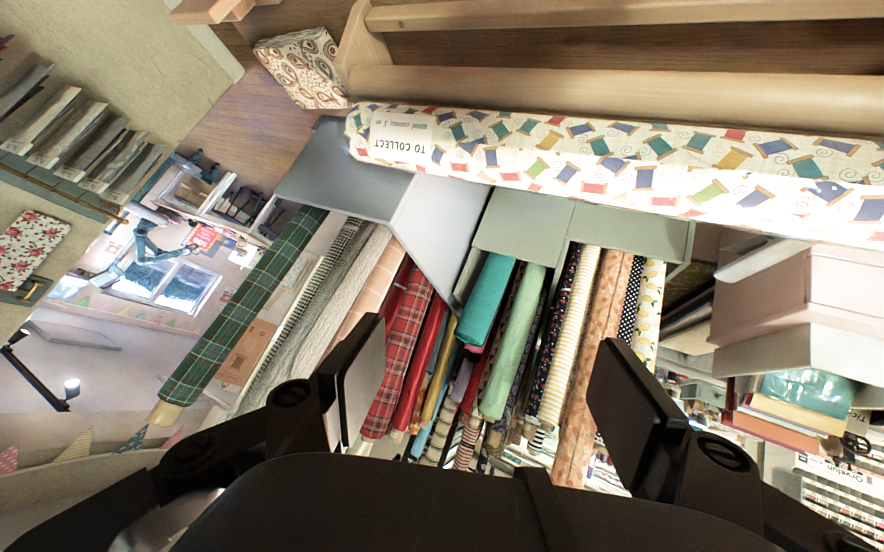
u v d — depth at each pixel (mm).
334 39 482
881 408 710
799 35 279
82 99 1354
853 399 773
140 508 58
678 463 70
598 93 291
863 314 631
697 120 275
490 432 993
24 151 1098
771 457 1854
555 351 798
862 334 656
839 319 641
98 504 58
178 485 63
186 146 3652
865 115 226
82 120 1253
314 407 74
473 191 944
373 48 432
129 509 58
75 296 4062
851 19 258
